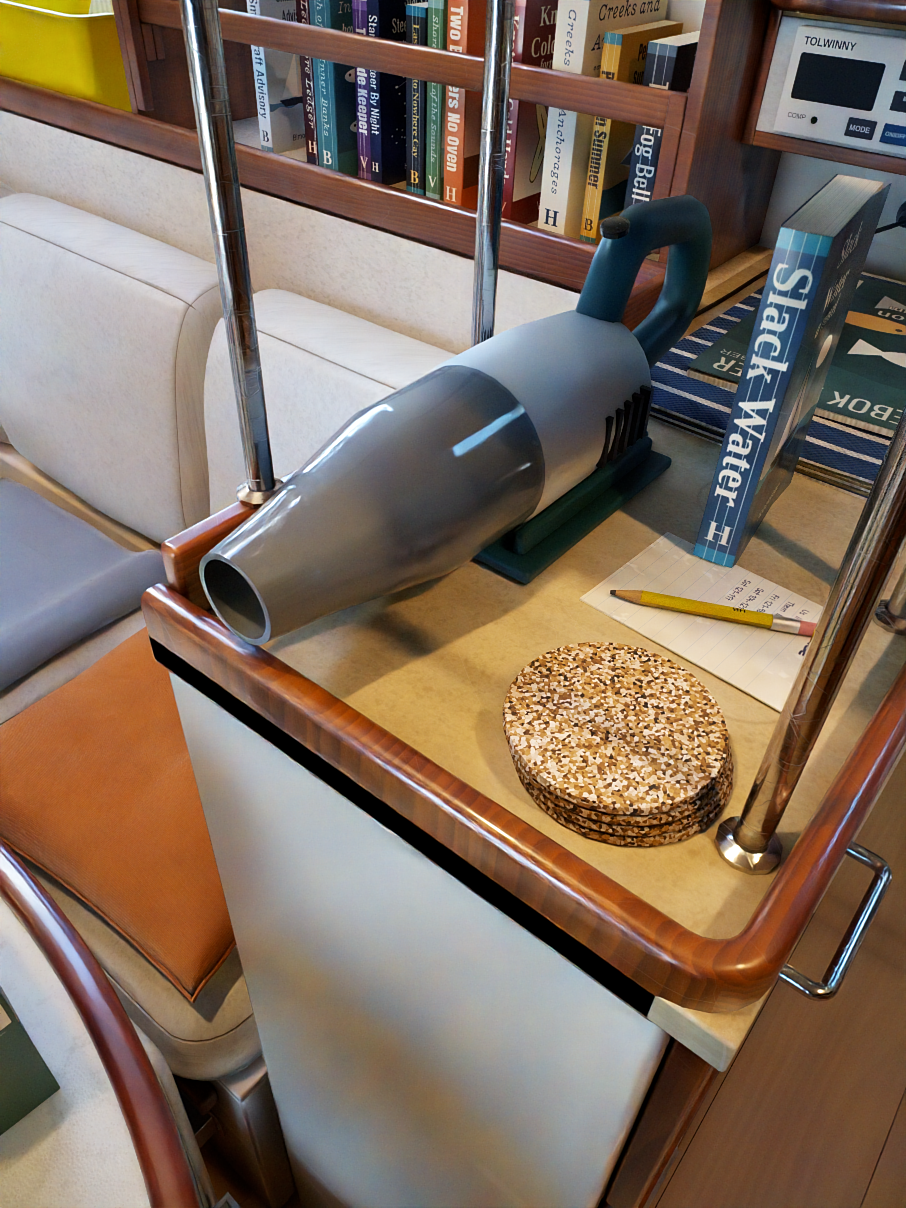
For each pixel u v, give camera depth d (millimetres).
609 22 784
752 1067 1178
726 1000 295
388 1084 567
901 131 681
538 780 351
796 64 705
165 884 776
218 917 774
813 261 381
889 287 772
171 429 1082
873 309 733
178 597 418
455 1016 440
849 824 333
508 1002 393
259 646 397
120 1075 465
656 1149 399
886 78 672
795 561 496
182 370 1041
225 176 345
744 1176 1081
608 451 489
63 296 1119
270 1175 960
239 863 536
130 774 835
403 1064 528
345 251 973
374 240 939
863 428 586
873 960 1299
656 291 688
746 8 675
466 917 377
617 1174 441
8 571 1195
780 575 485
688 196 529
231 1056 799
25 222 1166
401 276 940
